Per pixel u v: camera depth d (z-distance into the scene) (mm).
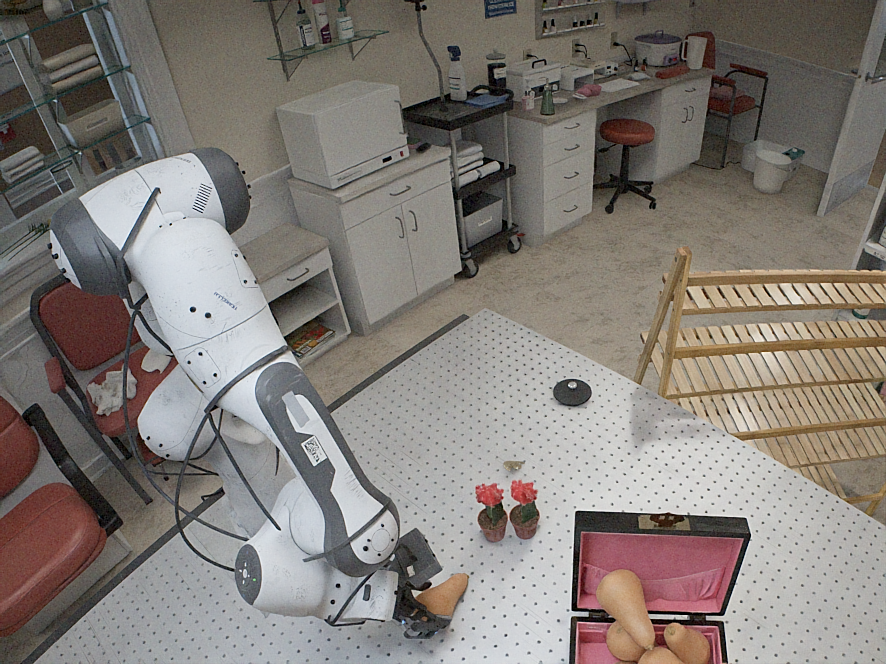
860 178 3764
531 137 2627
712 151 4215
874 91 3000
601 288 2951
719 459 1168
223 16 1557
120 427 1790
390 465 1147
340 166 2020
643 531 767
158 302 461
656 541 816
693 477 1140
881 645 943
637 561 846
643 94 3160
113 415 1789
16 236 1599
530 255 3138
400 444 1179
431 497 1103
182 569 1005
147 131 1723
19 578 1432
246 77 1780
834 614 976
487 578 1008
